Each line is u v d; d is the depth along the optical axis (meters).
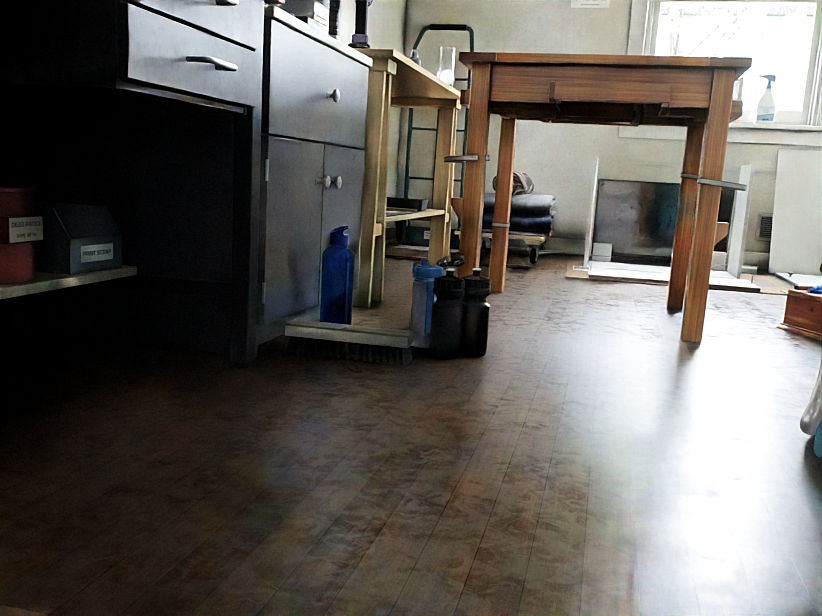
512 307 2.609
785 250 4.344
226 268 1.692
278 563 0.822
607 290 3.189
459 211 2.297
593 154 4.654
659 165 4.574
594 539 0.921
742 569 0.868
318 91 1.869
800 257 4.323
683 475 1.147
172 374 1.534
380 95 2.352
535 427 1.333
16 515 0.896
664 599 0.795
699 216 2.134
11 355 1.607
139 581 0.771
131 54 1.110
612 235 4.453
